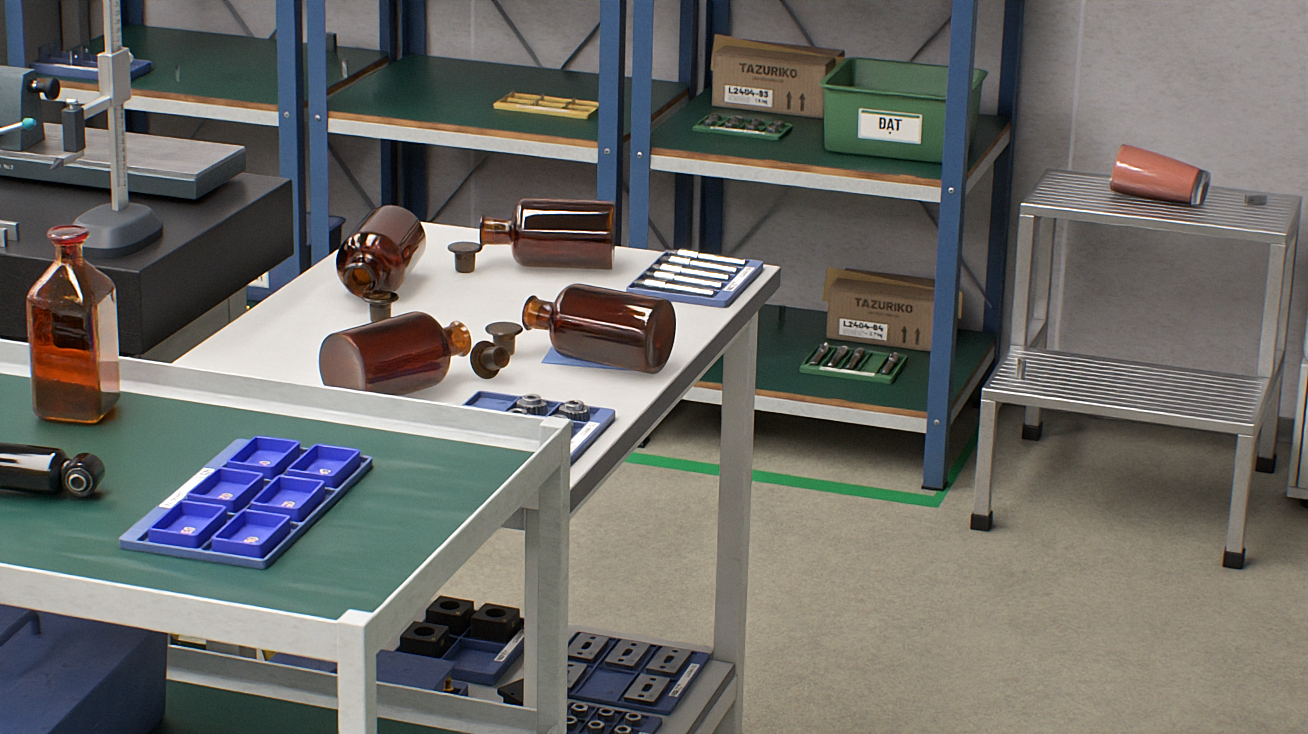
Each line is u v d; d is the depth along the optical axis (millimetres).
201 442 2729
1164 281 5020
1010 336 5147
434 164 5407
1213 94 4883
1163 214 4628
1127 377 4613
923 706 4031
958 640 4239
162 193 3366
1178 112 4913
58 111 5526
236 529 2517
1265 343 4615
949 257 4645
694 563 4482
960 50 4525
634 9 4680
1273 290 4582
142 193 3404
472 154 5374
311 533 2530
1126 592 4417
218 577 2436
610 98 4746
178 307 3226
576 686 3573
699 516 4661
